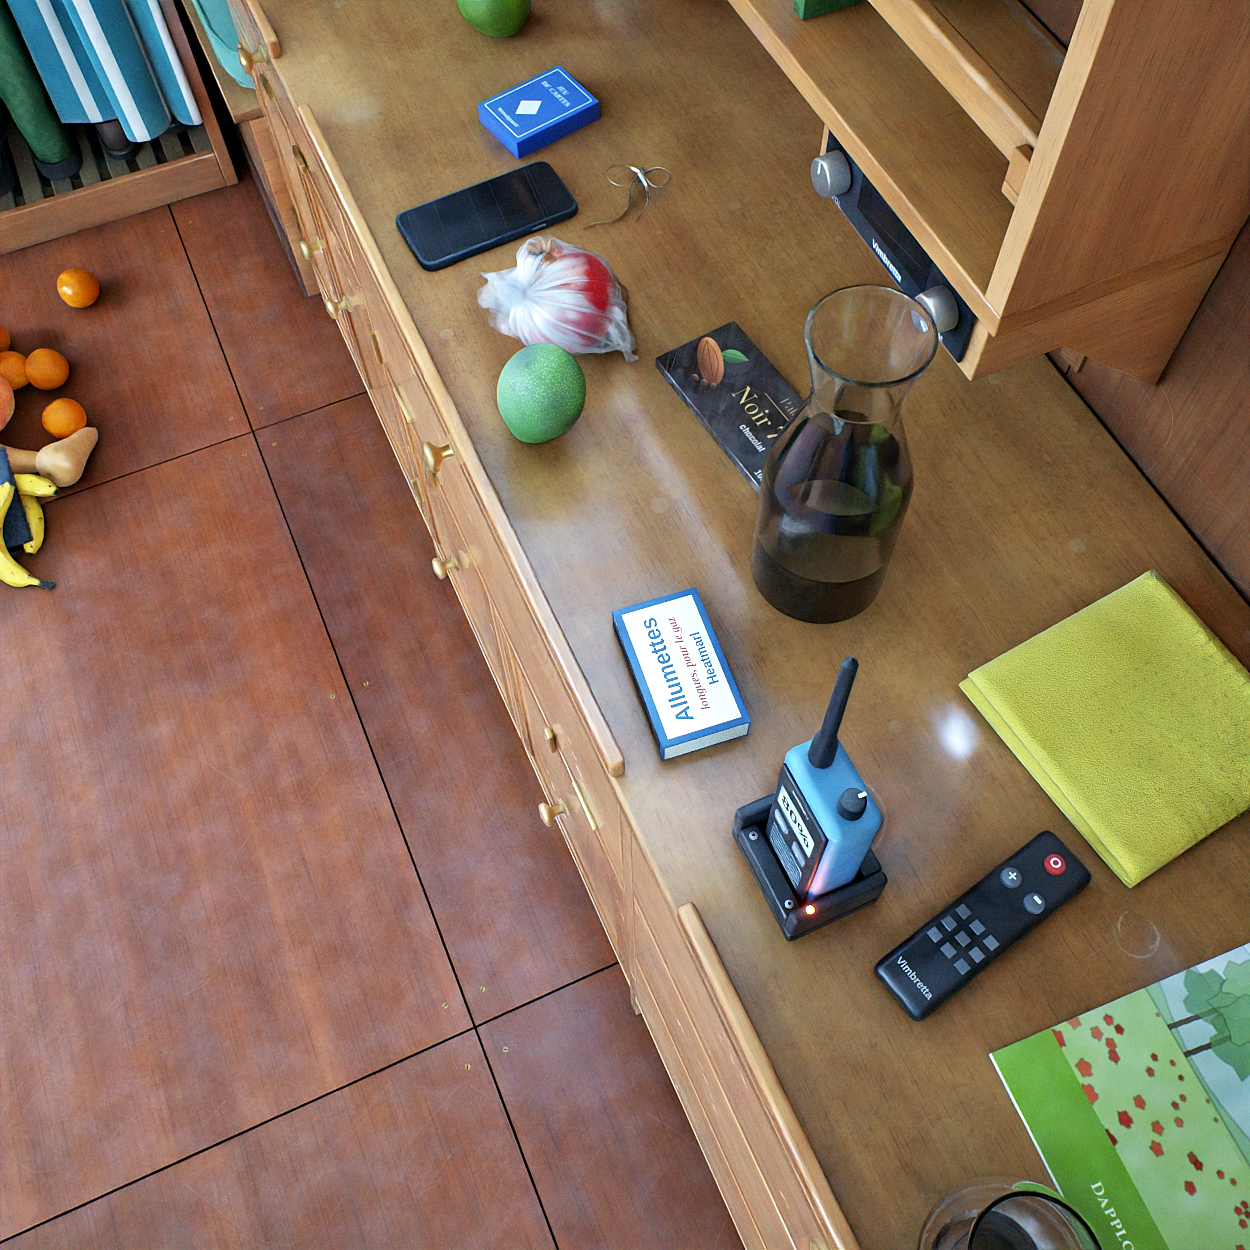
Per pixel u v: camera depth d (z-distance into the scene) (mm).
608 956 1558
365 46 1200
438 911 1591
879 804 809
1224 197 718
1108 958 758
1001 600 883
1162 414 893
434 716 1726
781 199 1086
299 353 2058
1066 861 771
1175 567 894
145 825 1656
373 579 1839
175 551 1870
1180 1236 678
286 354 2058
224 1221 1418
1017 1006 745
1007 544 906
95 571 1855
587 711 823
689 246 1060
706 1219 1409
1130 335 808
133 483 1934
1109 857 780
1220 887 778
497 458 953
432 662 1768
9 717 1738
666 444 957
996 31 852
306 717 1730
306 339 2073
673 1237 1401
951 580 892
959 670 856
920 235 772
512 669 1340
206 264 2163
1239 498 850
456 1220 1414
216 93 2386
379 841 1638
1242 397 812
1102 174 650
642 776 822
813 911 730
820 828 660
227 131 2332
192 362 2053
